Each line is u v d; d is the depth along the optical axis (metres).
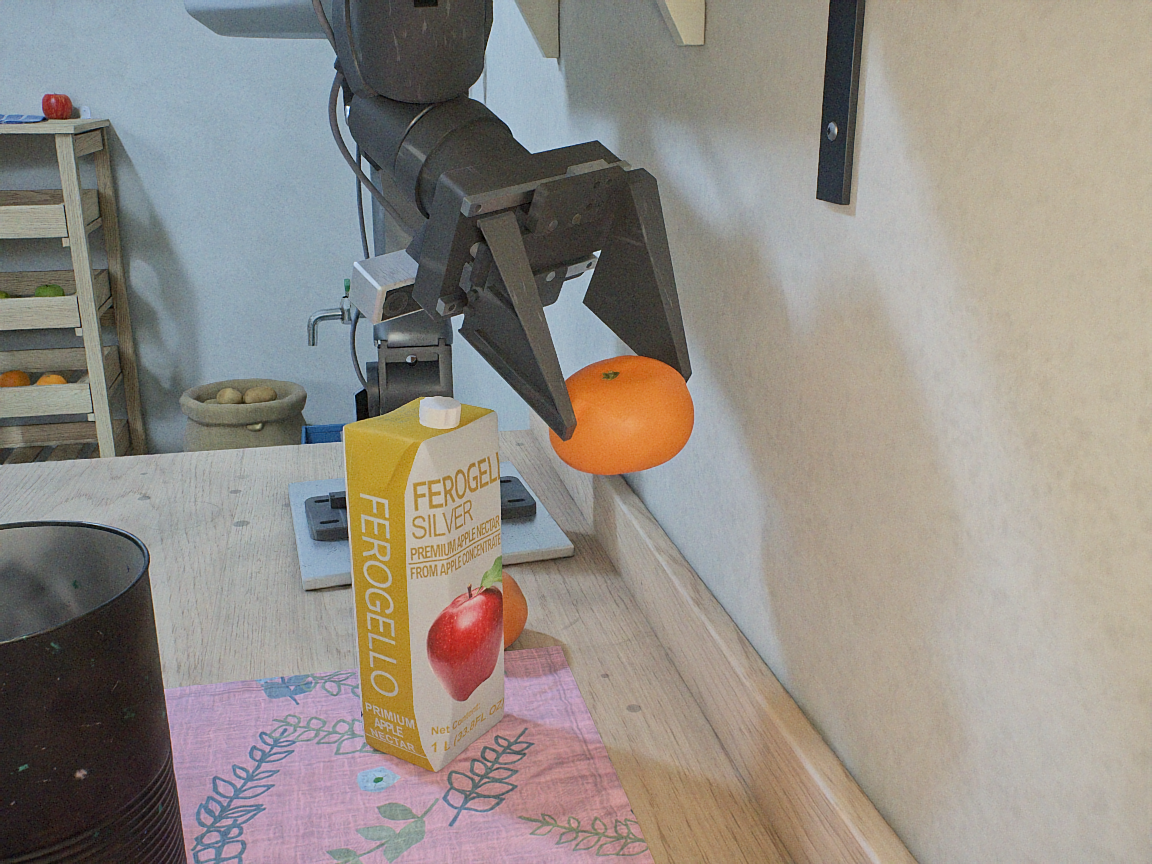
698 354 0.676
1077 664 0.340
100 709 0.351
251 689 0.672
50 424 3.122
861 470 0.474
